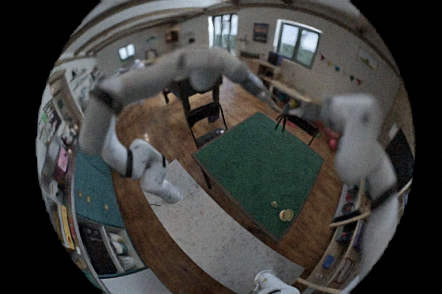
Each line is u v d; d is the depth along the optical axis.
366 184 0.687
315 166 0.741
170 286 0.548
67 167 0.387
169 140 1.818
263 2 1.257
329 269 0.419
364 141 0.086
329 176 1.434
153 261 0.734
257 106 2.464
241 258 0.432
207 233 0.519
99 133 0.150
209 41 3.414
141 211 1.105
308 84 2.104
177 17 2.765
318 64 1.608
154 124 2.063
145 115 2.261
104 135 0.164
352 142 0.109
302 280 0.485
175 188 0.608
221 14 2.329
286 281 0.294
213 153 0.801
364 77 0.822
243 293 0.277
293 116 1.159
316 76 1.825
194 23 3.129
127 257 0.548
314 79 1.908
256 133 0.926
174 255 0.842
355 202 0.935
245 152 0.812
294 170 0.726
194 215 0.577
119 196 1.160
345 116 0.126
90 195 0.575
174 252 0.866
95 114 0.125
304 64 1.965
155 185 0.391
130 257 0.592
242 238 0.505
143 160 0.358
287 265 0.371
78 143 0.616
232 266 0.402
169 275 0.657
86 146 0.135
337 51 1.042
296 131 2.033
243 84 0.323
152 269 0.655
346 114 0.123
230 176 0.702
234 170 0.727
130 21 1.146
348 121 0.121
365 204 0.561
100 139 0.158
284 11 1.187
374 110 0.062
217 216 0.581
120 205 1.084
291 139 0.901
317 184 1.371
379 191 0.066
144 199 1.208
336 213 0.975
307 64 1.916
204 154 0.794
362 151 0.089
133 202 1.155
